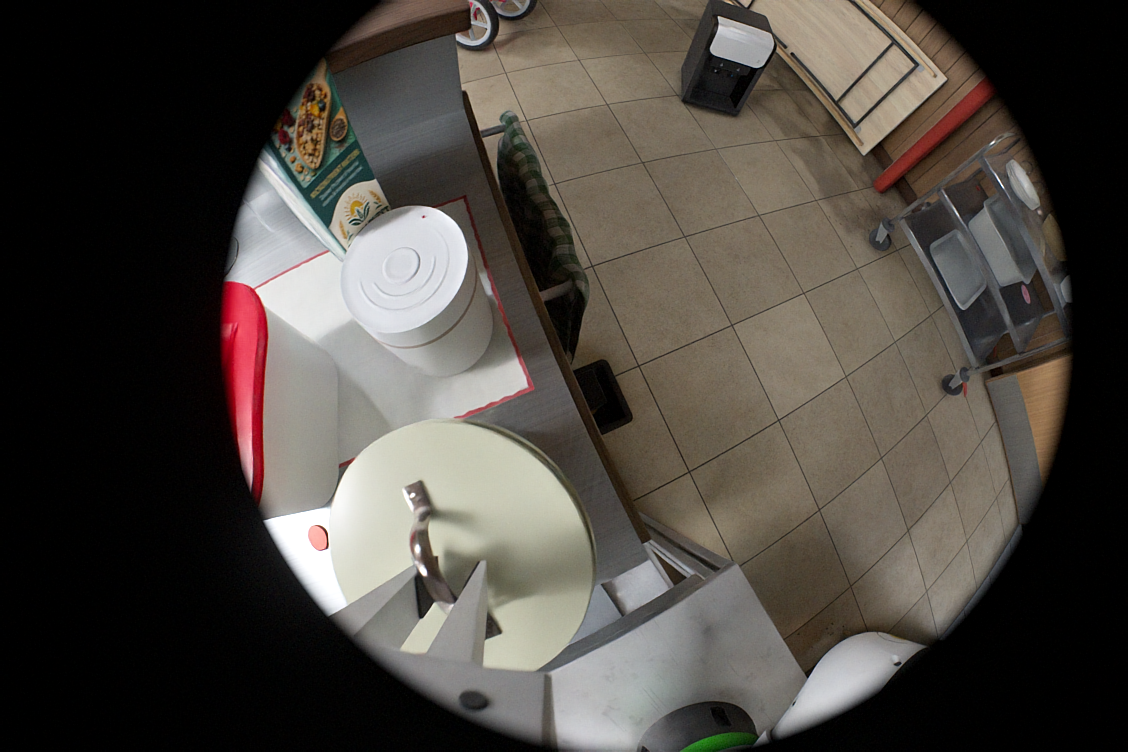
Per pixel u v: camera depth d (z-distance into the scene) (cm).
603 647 35.1
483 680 6.0
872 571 133.2
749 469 135.5
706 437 135.6
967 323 153.7
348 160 21.0
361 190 24.1
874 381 160.1
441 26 33.4
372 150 43.7
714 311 151.0
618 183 159.1
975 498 157.3
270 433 20.7
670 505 125.7
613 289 144.2
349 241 26.0
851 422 151.1
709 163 174.4
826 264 172.7
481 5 139.2
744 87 174.1
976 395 177.1
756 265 162.4
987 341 155.2
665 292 148.6
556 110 164.9
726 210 167.7
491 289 42.1
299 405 25.9
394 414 35.7
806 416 147.0
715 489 130.7
